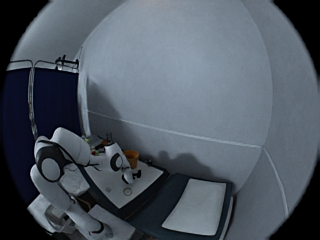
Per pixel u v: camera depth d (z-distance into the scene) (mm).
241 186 517
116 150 524
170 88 714
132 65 843
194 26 483
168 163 864
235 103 507
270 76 292
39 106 403
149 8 575
